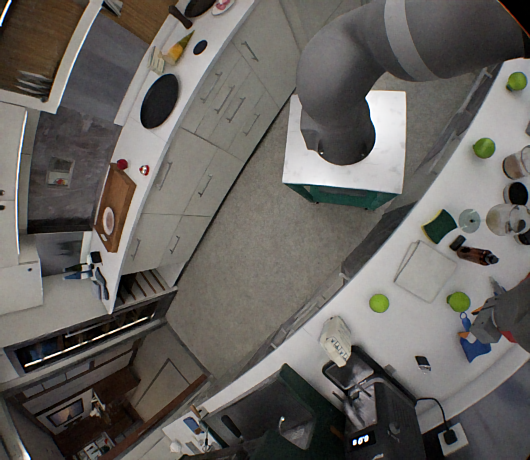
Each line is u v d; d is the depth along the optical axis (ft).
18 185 2.679
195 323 7.378
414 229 1.560
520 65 0.645
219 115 3.499
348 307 1.933
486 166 1.131
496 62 0.281
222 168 4.759
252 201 5.678
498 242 1.142
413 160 3.573
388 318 1.733
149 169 3.313
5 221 2.196
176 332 8.062
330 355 1.582
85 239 4.873
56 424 7.672
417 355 1.574
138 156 3.478
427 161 2.689
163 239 4.915
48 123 2.681
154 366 9.595
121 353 8.566
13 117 1.529
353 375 1.837
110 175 3.971
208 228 6.562
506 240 1.095
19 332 2.913
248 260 5.932
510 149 0.964
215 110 3.342
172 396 9.206
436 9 0.261
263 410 2.180
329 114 1.143
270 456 1.148
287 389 1.922
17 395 3.775
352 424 1.261
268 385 2.103
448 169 1.332
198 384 6.977
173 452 4.174
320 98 1.038
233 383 2.833
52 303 4.004
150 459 3.690
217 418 2.649
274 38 2.833
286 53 3.302
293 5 2.190
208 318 6.996
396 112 1.730
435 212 1.445
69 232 4.361
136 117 3.482
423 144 3.400
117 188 3.904
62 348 4.330
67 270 4.941
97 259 4.636
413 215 1.553
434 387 1.468
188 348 7.802
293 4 2.167
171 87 2.893
